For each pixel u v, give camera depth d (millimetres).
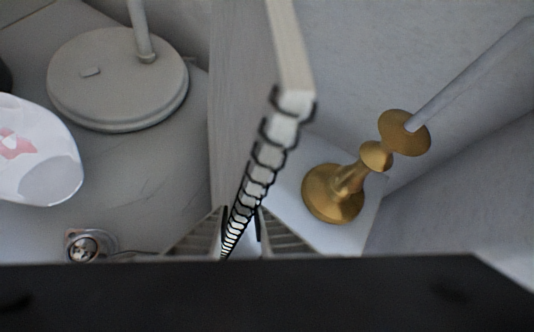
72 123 370
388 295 57
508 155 274
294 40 68
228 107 156
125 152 364
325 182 373
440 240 295
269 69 72
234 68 130
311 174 382
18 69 394
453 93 198
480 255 243
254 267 67
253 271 66
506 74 269
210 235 120
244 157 111
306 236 354
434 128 351
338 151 423
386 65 322
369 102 371
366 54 324
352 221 375
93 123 359
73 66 374
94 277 63
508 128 297
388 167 283
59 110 362
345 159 419
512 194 243
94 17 464
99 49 395
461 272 65
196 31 433
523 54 251
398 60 310
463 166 333
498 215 244
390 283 61
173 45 485
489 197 266
